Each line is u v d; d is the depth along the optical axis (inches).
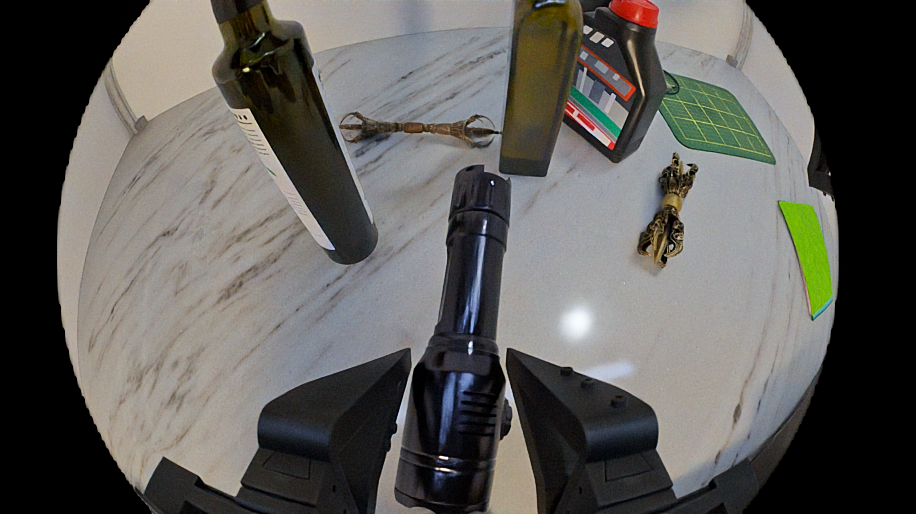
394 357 4.80
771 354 9.96
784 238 12.72
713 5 16.57
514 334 11.55
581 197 14.13
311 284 12.72
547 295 12.15
